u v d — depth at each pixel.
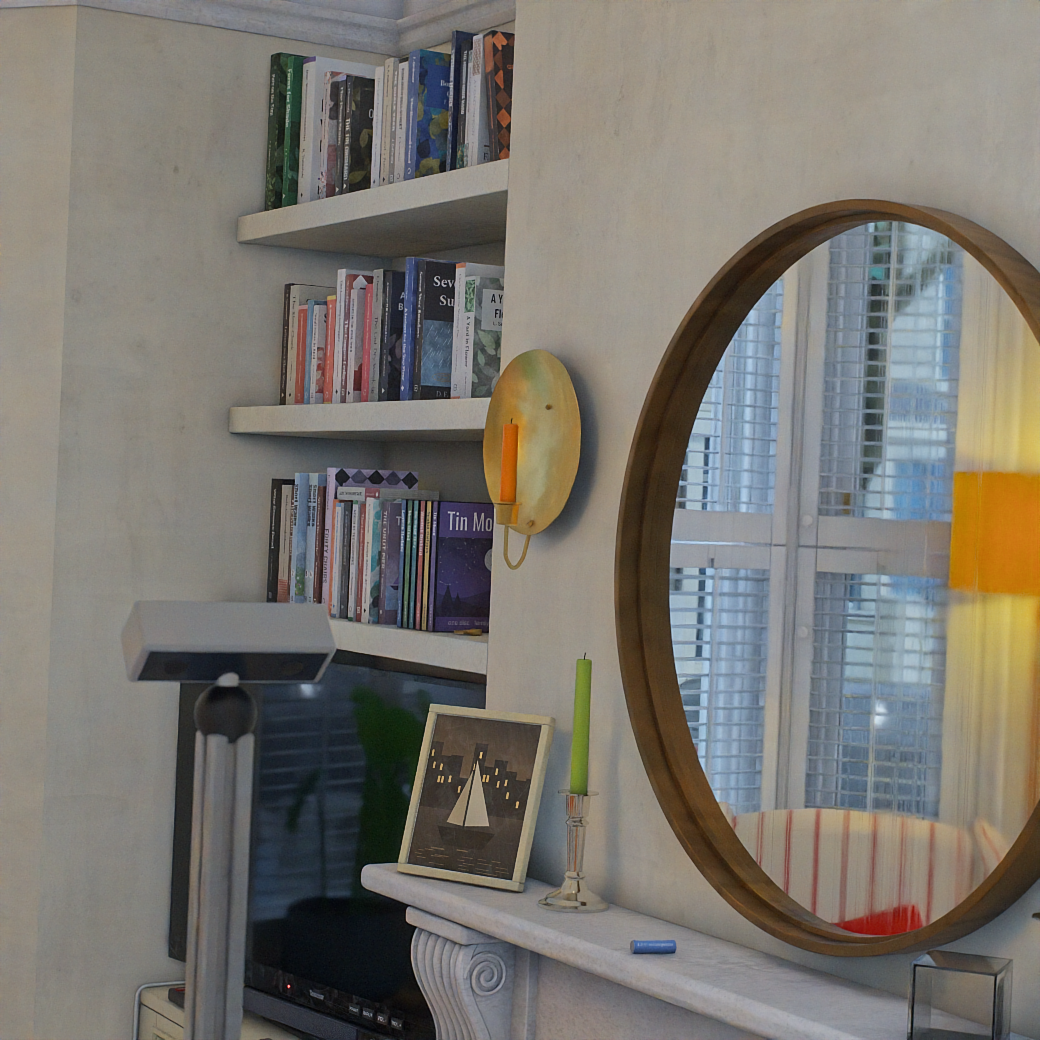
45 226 3.615
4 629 3.634
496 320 3.148
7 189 3.641
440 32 3.755
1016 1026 2.105
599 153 2.786
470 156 3.152
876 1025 2.099
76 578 3.623
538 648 2.870
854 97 2.360
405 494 3.398
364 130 3.460
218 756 0.974
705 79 2.595
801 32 2.442
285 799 3.427
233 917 0.980
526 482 2.881
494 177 3.014
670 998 2.291
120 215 3.646
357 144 3.454
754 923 2.372
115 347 3.647
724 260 2.550
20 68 3.635
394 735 3.219
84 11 3.605
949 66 2.233
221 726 0.973
